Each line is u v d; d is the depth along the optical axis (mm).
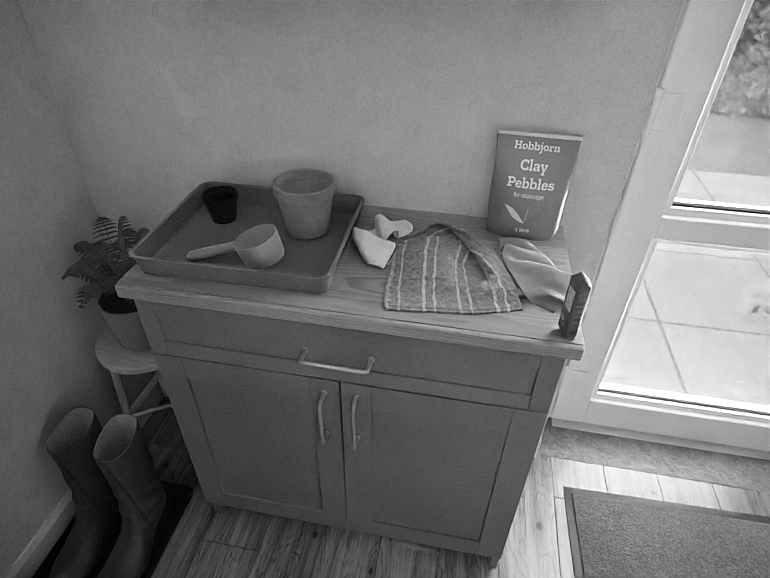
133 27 1061
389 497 1221
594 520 1452
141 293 937
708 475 1580
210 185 1189
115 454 1293
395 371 960
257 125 1140
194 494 1503
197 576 1321
